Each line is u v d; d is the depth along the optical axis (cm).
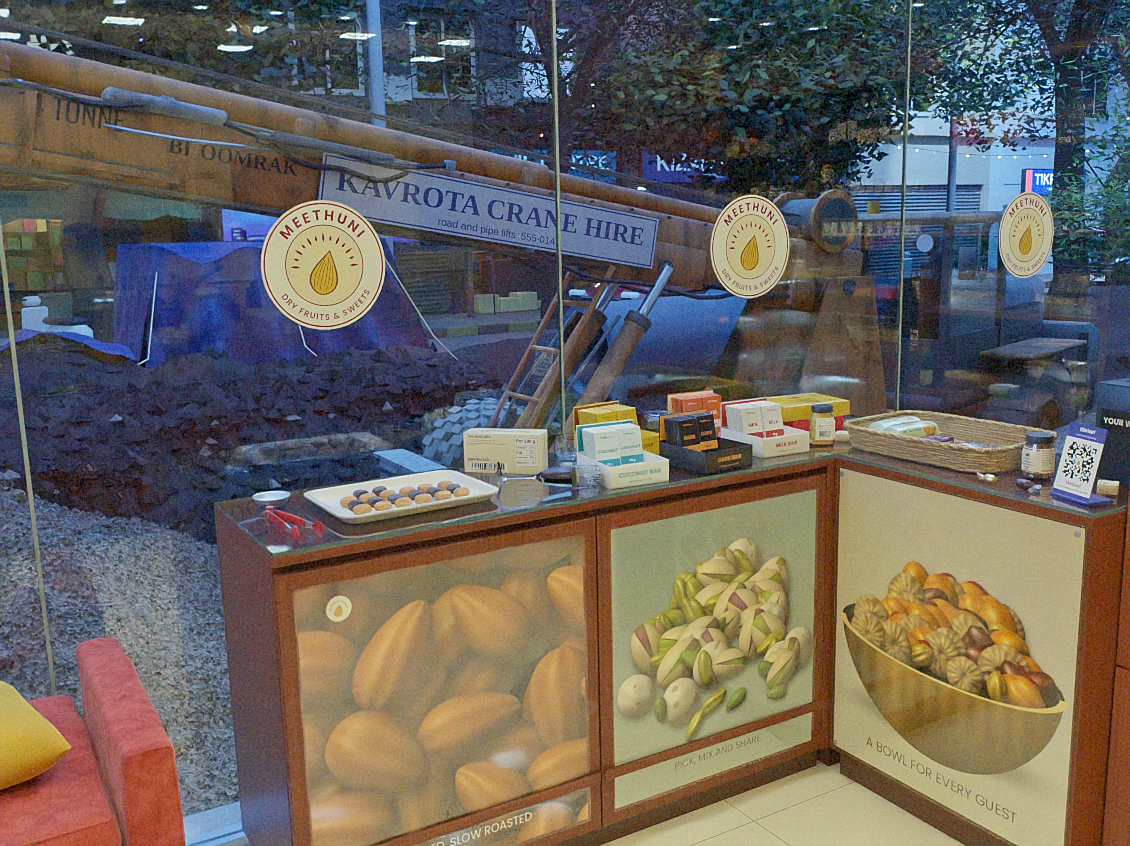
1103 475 234.0
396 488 240.3
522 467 252.2
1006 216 359.9
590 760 240.2
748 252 305.8
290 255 239.4
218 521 231.4
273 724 209.6
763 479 286.5
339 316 247.2
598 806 243.3
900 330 342.2
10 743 175.9
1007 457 240.6
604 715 240.4
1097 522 208.1
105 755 187.5
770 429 273.2
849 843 248.7
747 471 251.5
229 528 223.3
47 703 211.8
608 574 235.3
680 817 261.4
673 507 241.8
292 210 238.2
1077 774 217.4
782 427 275.0
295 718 202.8
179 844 176.9
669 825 258.0
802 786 274.1
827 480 265.3
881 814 260.4
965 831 246.1
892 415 283.8
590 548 231.8
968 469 242.9
